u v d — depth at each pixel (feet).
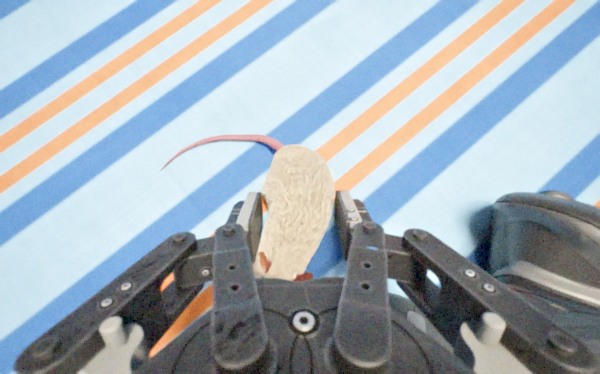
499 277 0.427
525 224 0.412
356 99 0.586
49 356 0.206
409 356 0.204
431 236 0.342
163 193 0.551
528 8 0.625
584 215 0.353
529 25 0.618
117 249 0.532
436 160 0.564
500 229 0.472
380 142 0.570
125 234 0.537
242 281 0.252
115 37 0.610
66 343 0.216
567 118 0.580
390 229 0.540
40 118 0.577
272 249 0.457
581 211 0.358
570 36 0.613
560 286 0.365
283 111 0.581
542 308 0.416
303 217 0.451
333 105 0.584
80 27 0.613
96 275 0.524
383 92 0.589
